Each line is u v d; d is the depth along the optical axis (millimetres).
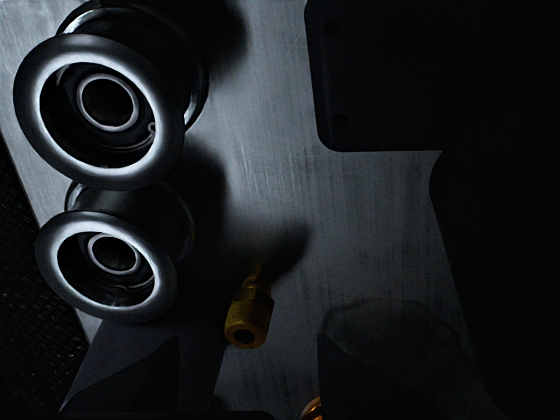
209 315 371
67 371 1977
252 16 261
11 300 1814
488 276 144
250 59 272
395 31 245
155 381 209
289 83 276
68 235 297
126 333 336
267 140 295
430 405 180
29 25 277
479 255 142
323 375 237
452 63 249
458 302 337
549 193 136
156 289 309
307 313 358
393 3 238
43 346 1919
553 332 142
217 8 261
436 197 157
